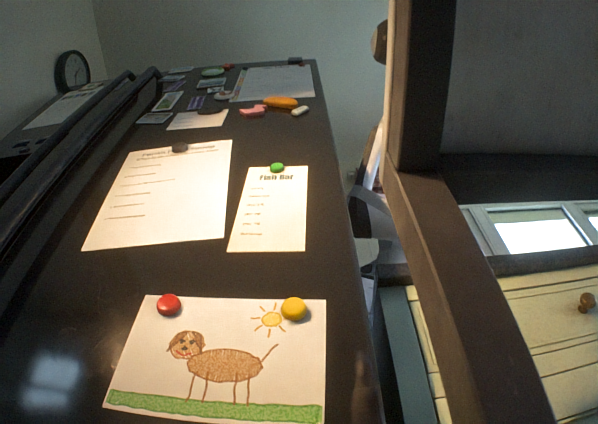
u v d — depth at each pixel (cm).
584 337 46.0
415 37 22.9
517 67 27.0
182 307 42.2
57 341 38.1
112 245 51.3
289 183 61.5
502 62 26.9
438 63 23.9
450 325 17.8
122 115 92.2
